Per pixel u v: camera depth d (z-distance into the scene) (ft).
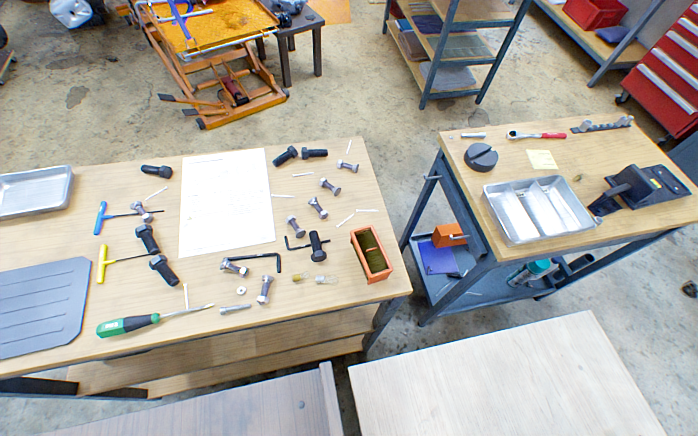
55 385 2.525
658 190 2.818
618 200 2.836
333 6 9.146
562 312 5.119
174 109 6.984
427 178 3.172
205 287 2.102
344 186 2.627
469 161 2.878
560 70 8.848
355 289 2.165
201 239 2.280
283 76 7.388
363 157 2.813
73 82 7.225
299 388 1.771
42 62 7.521
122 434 1.609
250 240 2.300
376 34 9.191
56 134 6.375
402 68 8.386
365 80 8.003
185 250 2.227
